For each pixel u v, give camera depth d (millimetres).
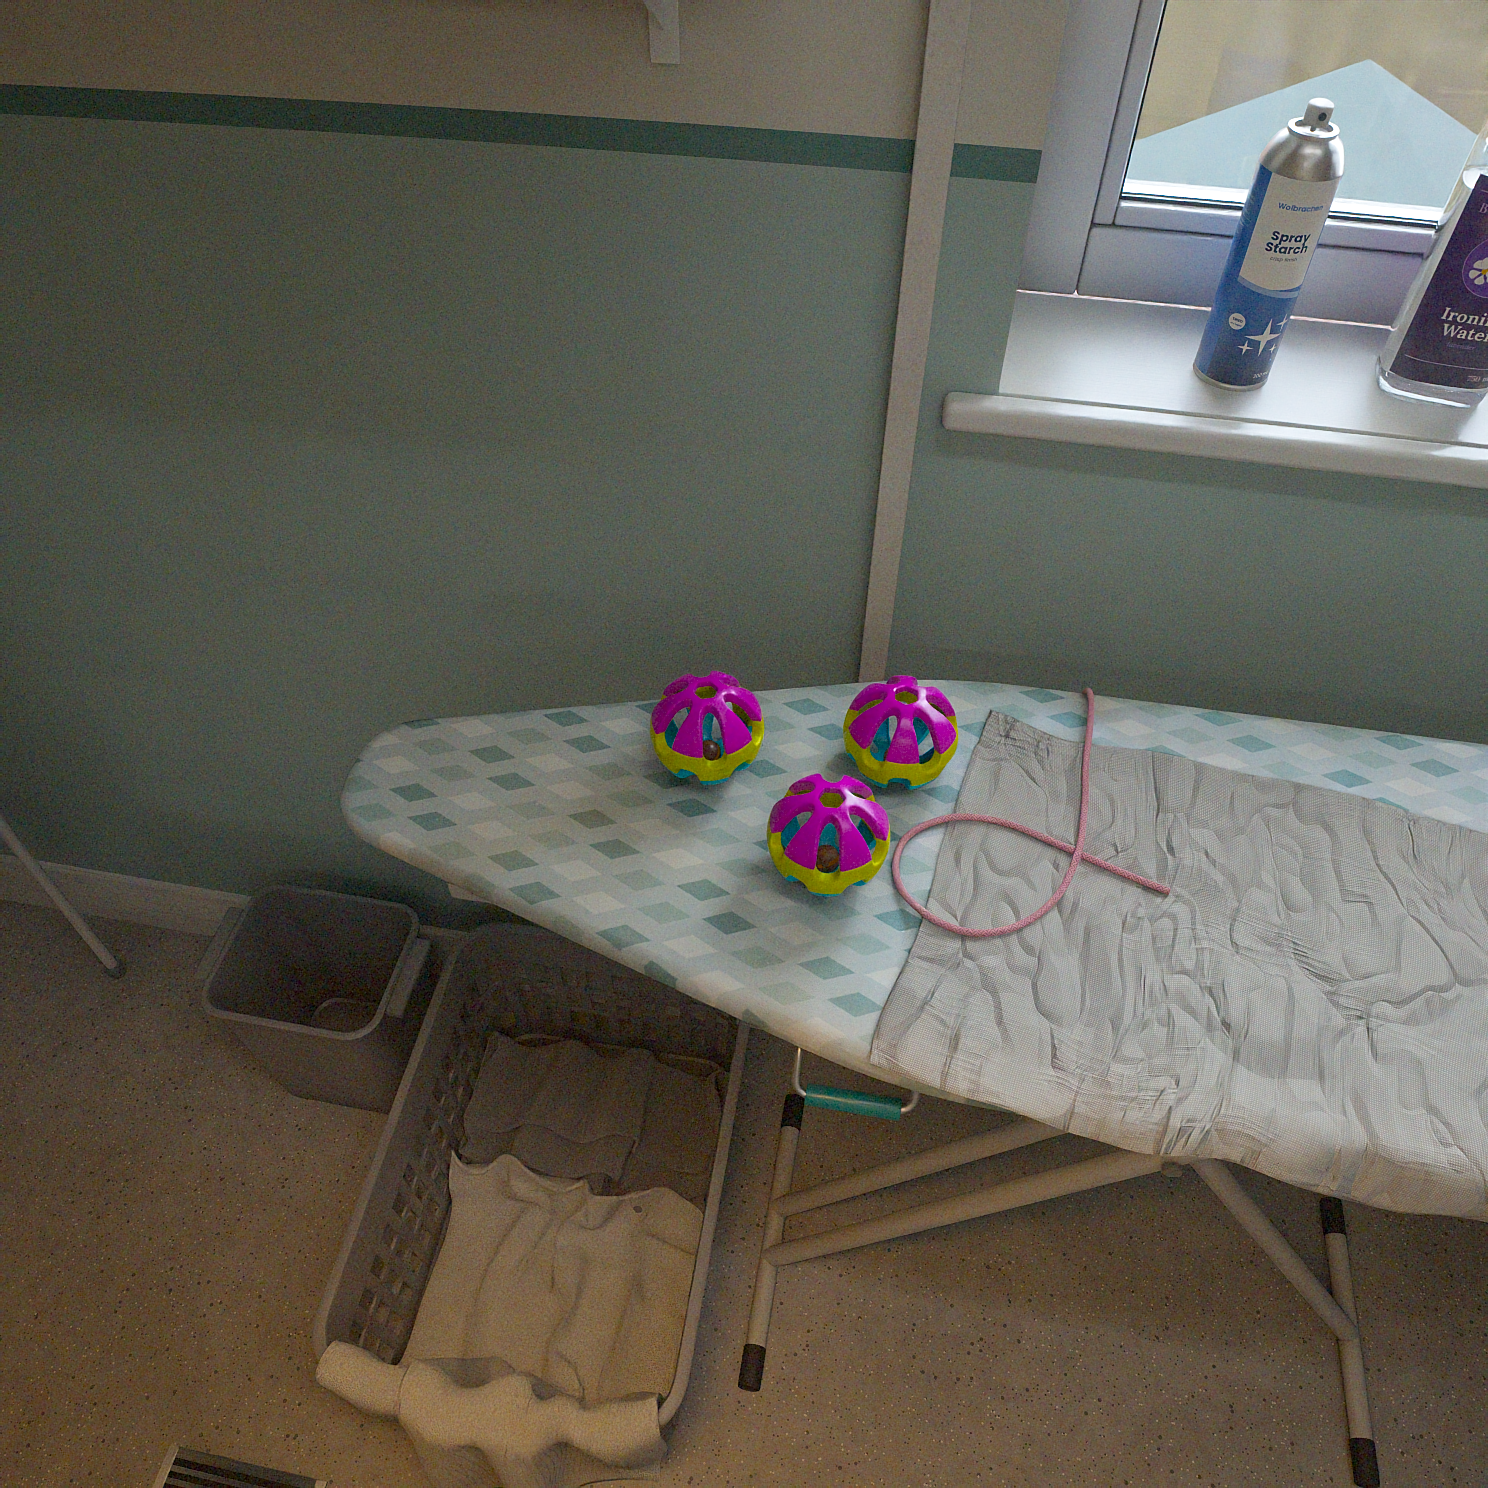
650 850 834
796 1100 1619
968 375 886
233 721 1401
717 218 829
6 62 831
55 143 873
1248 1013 747
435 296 917
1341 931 786
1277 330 858
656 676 1205
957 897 805
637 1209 1530
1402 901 802
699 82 761
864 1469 1350
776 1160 1574
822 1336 1445
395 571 1158
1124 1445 1364
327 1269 1497
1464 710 1042
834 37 726
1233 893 807
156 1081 1665
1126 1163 1081
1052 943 781
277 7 771
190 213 899
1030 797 863
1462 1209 688
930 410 914
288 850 1609
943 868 821
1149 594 1010
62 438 1103
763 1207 1550
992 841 836
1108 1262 1501
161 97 832
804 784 783
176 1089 1658
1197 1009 749
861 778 877
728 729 817
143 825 1631
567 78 774
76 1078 1668
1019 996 753
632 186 822
